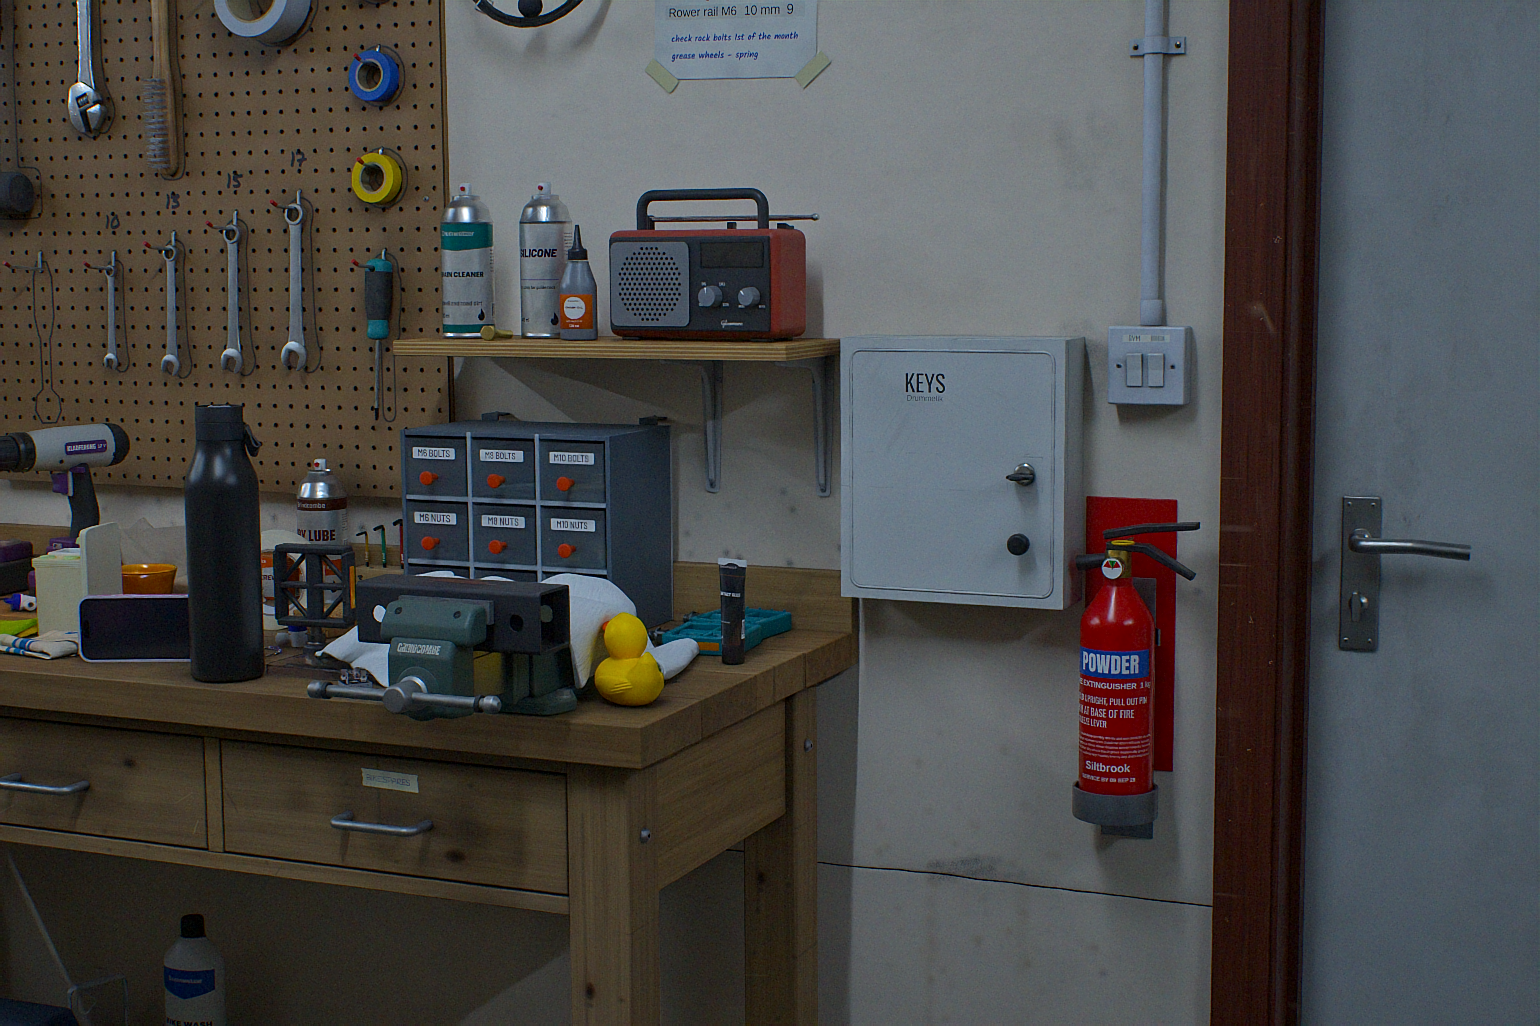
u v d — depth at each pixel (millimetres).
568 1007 2814
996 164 2456
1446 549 2354
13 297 3014
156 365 2928
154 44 2846
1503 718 2406
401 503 2828
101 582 2575
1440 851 2450
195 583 2277
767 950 2544
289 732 2227
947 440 2433
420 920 2892
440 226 2617
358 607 2091
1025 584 2415
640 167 2634
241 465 2275
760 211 2457
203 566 2269
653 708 2144
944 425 2432
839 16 2510
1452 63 2348
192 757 2323
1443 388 2391
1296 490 2421
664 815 2215
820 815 2638
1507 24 2322
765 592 2604
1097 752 2386
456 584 2066
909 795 2588
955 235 2485
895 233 2513
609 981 2142
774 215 2502
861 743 2605
